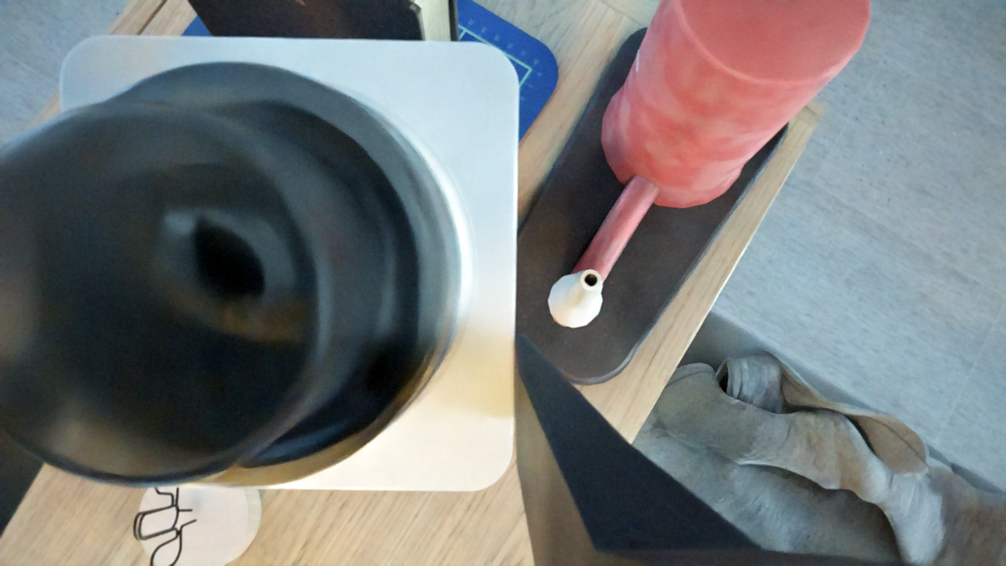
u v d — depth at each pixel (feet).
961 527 2.753
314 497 1.389
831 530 2.756
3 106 4.457
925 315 4.394
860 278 4.425
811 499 2.787
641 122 1.235
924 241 4.482
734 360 2.767
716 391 2.708
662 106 1.132
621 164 1.425
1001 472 4.232
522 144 1.536
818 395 2.663
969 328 4.388
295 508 1.384
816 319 4.368
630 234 1.378
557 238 1.419
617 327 1.390
